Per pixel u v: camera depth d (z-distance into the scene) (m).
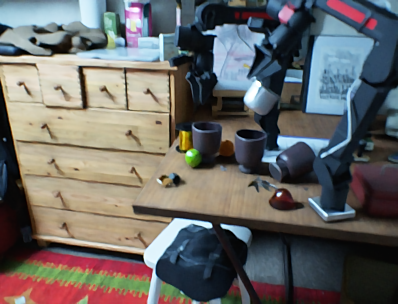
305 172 1.035
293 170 1.013
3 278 1.675
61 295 1.584
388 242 0.823
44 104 1.503
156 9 1.679
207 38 1.014
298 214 0.888
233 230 1.302
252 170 1.084
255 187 1.007
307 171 1.036
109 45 1.690
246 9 1.006
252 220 0.871
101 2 1.633
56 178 1.674
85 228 1.765
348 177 0.872
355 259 1.445
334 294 1.606
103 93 1.452
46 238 1.824
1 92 1.681
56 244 1.911
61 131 1.551
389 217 0.881
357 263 1.447
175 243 1.169
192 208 0.908
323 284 1.668
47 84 1.463
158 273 1.107
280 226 0.862
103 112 1.475
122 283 1.655
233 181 1.042
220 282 1.017
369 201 0.874
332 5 0.746
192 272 1.049
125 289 1.622
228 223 0.888
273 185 1.023
